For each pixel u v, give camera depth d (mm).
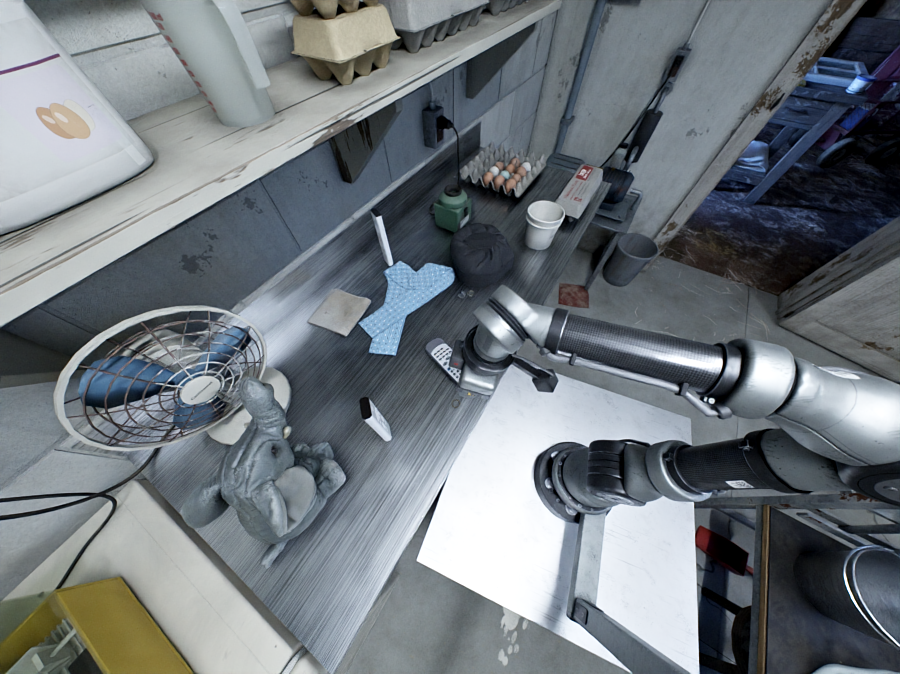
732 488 299
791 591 818
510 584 558
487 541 595
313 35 408
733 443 293
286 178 624
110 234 265
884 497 199
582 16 1317
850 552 725
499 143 1466
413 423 627
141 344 425
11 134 238
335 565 497
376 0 431
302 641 447
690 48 1221
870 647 756
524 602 544
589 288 1995
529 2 772
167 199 293
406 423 627
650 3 1190
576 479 522
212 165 328
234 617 484
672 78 1281
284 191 633
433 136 924
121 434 568
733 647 878
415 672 1027
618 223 1587
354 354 721
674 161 1528
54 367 384
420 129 915
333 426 625
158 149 350
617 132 1564
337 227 809
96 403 351
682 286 1994
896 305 1412
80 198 285
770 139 3103
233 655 460
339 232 821
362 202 845
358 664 1039
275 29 492
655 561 574
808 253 2161
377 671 1029
